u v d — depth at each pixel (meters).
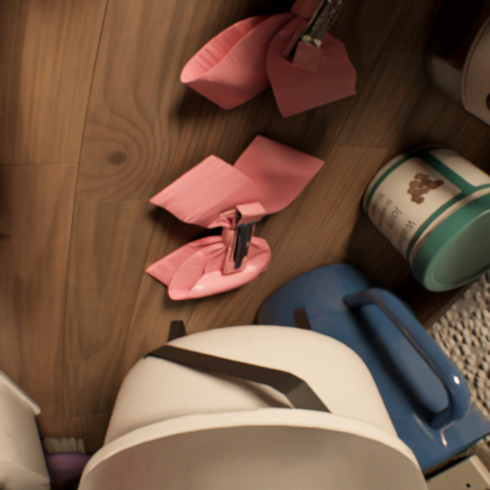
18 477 0.273
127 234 0.246
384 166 0.280
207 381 0.109
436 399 0.265
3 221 0.207
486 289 0.364
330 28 0.193
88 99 0.179
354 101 0.233
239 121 0.217
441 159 0.266
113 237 0.244
